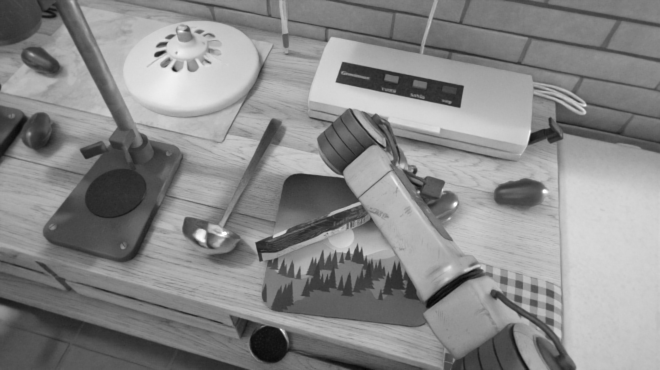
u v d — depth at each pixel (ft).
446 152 2.664
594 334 2.178
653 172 2.752
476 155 2.658
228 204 2.416
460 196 2.490
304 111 2.816
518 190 2.371
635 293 2.303
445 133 2.575
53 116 2.731
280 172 2.545
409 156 2.638
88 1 3.388
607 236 2.488
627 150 2.845
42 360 4.664
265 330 4.188
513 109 2.556
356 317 2.076
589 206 2.597
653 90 2.892
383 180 1.611
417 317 2.085
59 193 2.423
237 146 2.642
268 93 2.895
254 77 2.891
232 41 2.965
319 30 3.163
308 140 2.684
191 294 2.129
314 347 4.183
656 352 2.138
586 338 2.166
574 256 2.412
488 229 2.377
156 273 2.183
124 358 4.705
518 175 2.584
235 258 2.240
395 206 1.570
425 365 2.012
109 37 3.143
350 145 1.715
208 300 2.115
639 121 3.082
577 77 2.947
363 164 1.671
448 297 1.389
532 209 2.456
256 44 3.147
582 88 2.993
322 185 2.486
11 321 4.879
